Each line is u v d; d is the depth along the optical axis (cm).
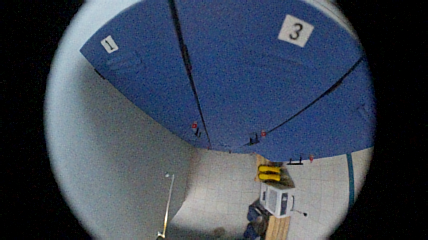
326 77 9.0
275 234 56.9
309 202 50.4
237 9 6.4
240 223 98.0
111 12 12.7
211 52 11.6
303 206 55.1
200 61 13.2
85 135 14.7
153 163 50.9
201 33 9.3
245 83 15.8
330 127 14.7
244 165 142.0
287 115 22.1
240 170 138.9
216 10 6.8
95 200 13.0
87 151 14.8
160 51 11.9
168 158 70.8
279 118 24.5
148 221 37.2
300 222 47.2
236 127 36.5
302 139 25.7
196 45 10.9
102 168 19.2
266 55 10.2
